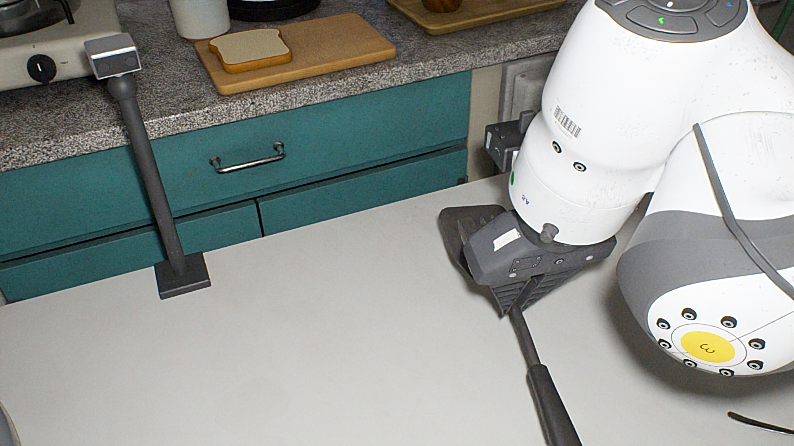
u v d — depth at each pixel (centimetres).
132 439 63.6
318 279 80.6
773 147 32.0
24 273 94.3
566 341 71.9
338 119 100.7
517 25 107.1
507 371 68.9
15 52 85.6
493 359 70.2
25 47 86.0
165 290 77.9
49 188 88.6
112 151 89.2
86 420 65.4
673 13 31.7
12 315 77.0
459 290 78.5
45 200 89.4
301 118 98.0
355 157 106.1
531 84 105.2
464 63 100.0
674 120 34.6
